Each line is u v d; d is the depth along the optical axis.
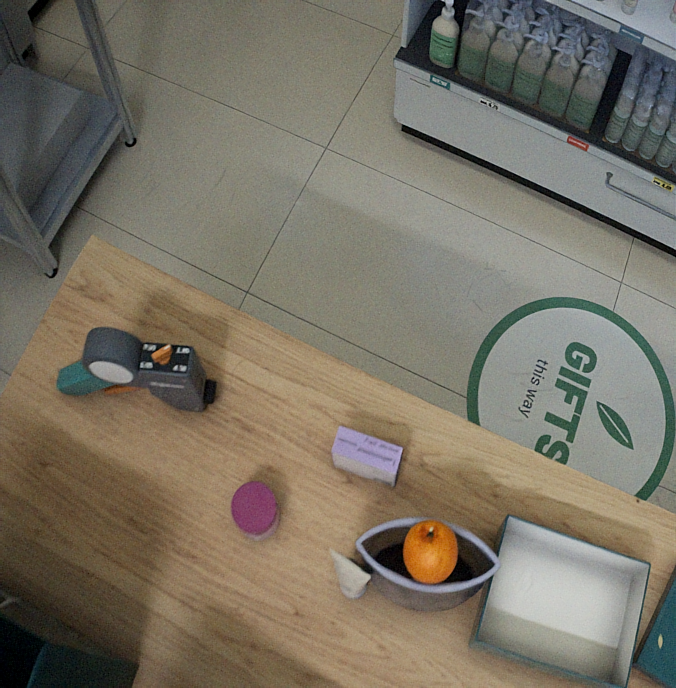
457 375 2.019
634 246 2.297
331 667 0.873
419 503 0.979
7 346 1.783
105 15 2.290
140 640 0.833
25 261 1.889
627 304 2.209
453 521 0.979
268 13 2.410
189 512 0.911
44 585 0.829
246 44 2.339
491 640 0.922
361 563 0.933
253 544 0.914
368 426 1.007
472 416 1.980
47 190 1.828
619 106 1.900
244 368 1.004
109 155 2.077
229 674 0.843
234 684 0.839
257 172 2.150
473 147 2.181
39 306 1.848
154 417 0.950
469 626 0.928
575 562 0.983
